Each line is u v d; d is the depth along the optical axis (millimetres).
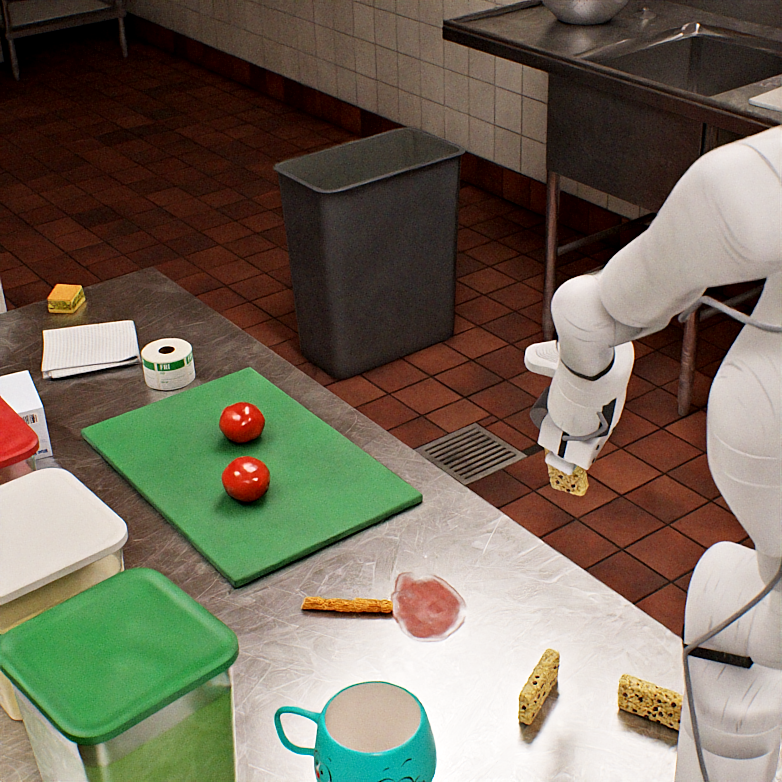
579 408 1253
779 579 1022
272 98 6258
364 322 3819
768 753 1171
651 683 1391
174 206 5111
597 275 1150
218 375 2092
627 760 1354
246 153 5604
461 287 4390
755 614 1085
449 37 3874
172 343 2083
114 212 5080
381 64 5433
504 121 4896
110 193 5257
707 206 834
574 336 1142
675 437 3537
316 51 5812
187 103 6239
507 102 4846
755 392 938
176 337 2211
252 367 2111
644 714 1398
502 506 3295
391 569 1644
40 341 2217
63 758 1236
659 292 982
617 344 1158
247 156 5572
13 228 4978
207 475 1820
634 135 3395
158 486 1801
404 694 1309
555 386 1271
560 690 1446
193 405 1988
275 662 1503
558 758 1360
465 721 1411
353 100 5696
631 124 3390
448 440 3571
